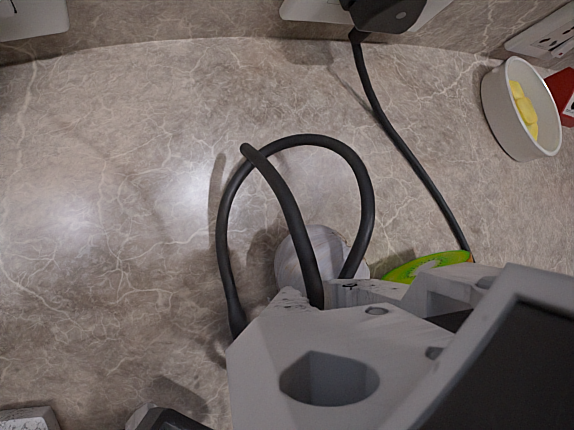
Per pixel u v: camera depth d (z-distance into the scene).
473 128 0.279
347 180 0.215
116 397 0.145
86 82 0.162
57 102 0.154
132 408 0.146
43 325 0.137
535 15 0.237
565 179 0.347
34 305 0.137
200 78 0.187
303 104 0.211
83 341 0.144
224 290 0.169
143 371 0.152
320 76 0.221
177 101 0.180
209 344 0.167
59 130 0.153
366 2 0.155
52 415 0.128
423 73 0.264
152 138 0.172
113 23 0.152
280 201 0.127
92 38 0.157
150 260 0.162
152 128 0.173
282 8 0.177
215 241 0.173
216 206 0.180
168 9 0.157
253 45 0.205
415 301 0.080
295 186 0.200
